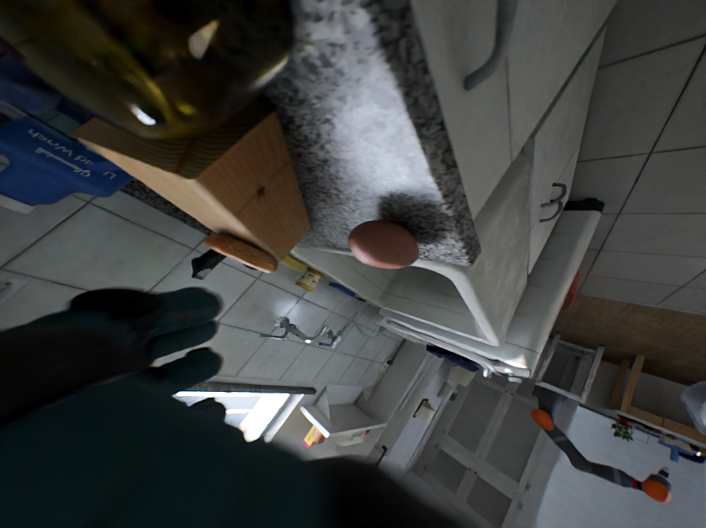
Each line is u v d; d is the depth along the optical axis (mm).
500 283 437
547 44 261
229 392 725
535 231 609
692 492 2409
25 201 318
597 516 2590
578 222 843
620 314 1634
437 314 832
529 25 217
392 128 127
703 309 1228
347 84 114
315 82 120
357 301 982
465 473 2580
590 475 2780
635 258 1093
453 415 2954
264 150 160
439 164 144
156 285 539
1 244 381
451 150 148
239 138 138
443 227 199
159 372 69
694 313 1286
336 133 148
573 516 2664
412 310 892
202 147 135
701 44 478
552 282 762
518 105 256
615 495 2616
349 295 899
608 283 1359
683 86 541
